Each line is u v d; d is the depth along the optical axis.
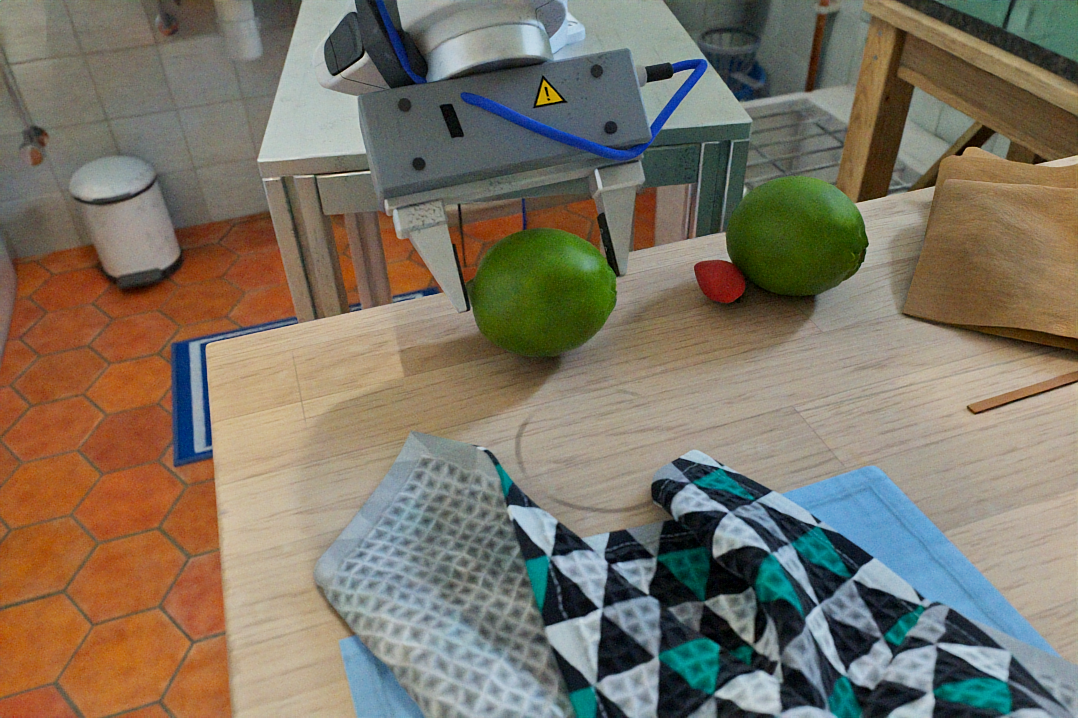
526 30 0.400
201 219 2.221
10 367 1.798
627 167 0.423
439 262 0.407
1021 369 0.413
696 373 0.418
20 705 1.213
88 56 1.914
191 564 1.393
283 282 2.012
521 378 0.419
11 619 1.323
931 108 1.790
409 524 0.348
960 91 1.161
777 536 0.324
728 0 2.334
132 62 1.950
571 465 0.374
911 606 0.311
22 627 1.311
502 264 0.398
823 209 0.426
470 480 0.360
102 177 1.877
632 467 0.372
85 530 1.457
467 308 0.410
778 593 0.287
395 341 0.445
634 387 0.412
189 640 1.288
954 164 0.535
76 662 1.262
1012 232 0.461
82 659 1.265
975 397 0.399
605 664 0.286
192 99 2.039
